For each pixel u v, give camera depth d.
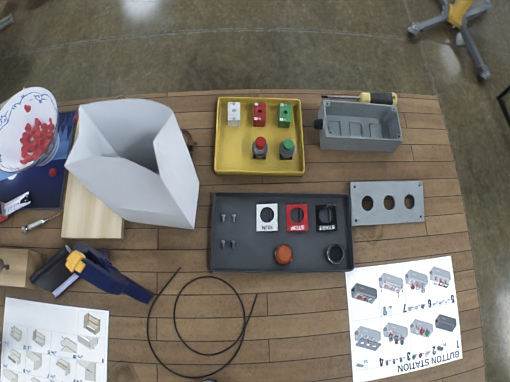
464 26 1.970
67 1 2.034
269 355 0.574
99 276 0.429
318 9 2.042
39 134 0.650
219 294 0.607
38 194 0.649
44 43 1.903
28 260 0.544
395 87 1.864
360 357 0.575
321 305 0.606
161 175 0.390
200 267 0.622
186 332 0.582
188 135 0.706
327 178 0.689
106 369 0.549
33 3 2.038
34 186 0.655
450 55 1.990
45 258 0.606
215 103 0.737
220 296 0.606
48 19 1.977
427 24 1.939
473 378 0.557
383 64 1.917
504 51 2.064
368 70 1.893
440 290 0.618
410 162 0.710
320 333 0.589
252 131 0.714
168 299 0.600
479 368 0.564
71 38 1.915
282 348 0.579
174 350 0.570
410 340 0.585
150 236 0.636
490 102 1.885
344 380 0.561
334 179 0.689
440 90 1.882
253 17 1.991
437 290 0.618
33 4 2.034
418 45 1.995
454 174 0.705
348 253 0.636
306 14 2.020
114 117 0.449
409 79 1.892
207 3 2.022
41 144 0.640
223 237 0.639
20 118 0.651
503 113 1.750
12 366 0.532
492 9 2.222
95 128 0.464
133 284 0.538
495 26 2.151
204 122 0.720
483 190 1.673
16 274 0.529
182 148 0.487
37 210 0.641
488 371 1.349
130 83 1.802
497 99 1.780
